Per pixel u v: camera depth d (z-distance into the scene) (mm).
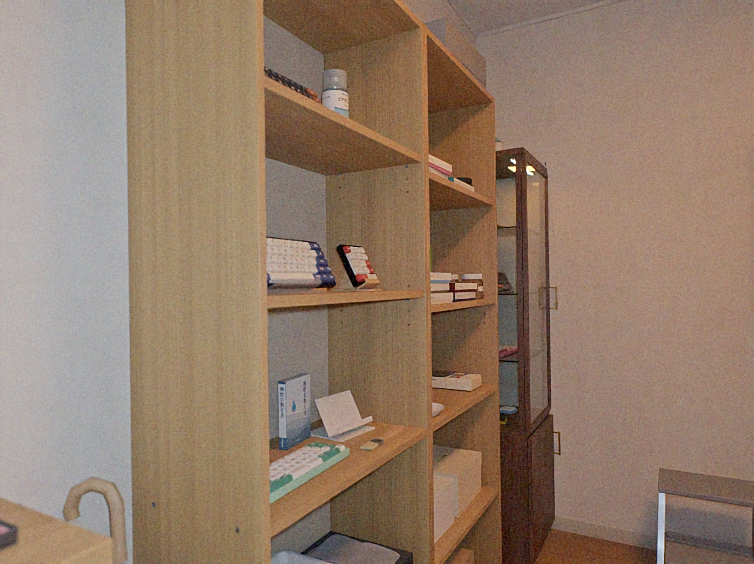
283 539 1223
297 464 948
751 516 2030
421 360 1259
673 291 2157
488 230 1791
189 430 816
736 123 2047
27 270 748
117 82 876
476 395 1616
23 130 746
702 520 2110
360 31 1270
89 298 828
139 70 871
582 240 2331
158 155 849
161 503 849
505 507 2049
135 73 877
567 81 2359
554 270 2391
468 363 1828
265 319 752
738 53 2043
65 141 798
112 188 865
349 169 1318
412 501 1272
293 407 1130
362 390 1341
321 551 1218
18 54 742
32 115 757
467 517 1564
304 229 1311
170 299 836
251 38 748
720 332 2077
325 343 1385
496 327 1778
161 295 847
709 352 2095
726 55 2063
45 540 479
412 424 1271
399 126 1285
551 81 2393
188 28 812
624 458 2251
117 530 778
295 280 980
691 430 2127
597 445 2304
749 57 2026
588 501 2323
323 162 1239
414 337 1268
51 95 781
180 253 824
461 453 1760
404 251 1280
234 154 765
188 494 817
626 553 2170
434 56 1415
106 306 853
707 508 2101
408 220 1274
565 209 2366
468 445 1830
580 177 2333
